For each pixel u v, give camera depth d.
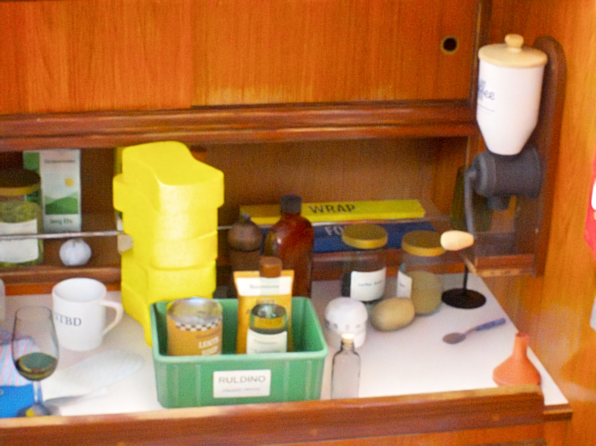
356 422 1.868
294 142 2.490
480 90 1.950
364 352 2.065
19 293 2.185
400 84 2.198
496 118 1.937
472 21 2.179
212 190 1.965
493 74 1.917
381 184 2.556
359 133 2.173
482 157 1.986
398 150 2.535
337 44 2.152
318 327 1.951
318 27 2.135
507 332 2.139
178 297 2.008
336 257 2.255
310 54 2.150
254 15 2.108
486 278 2.289
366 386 1.974
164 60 2.097
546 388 1.984
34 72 2.065
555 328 1.993
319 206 2.399
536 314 2.067
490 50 1.938
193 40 2.105
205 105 2.147
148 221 2.008
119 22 2.060
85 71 2.080
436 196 2.549
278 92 2.165
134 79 2.100
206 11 2.091
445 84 2.213
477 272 2.015
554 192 1.976
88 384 1.937
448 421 1.896
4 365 1.938
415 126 2.188
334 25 2.139
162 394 1.880
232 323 2.032
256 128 2.146
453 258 2.294
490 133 1.957
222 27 2.106
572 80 1.891
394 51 2.174
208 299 1.954
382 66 2.180
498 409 1.905
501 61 1.901
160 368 1.862
